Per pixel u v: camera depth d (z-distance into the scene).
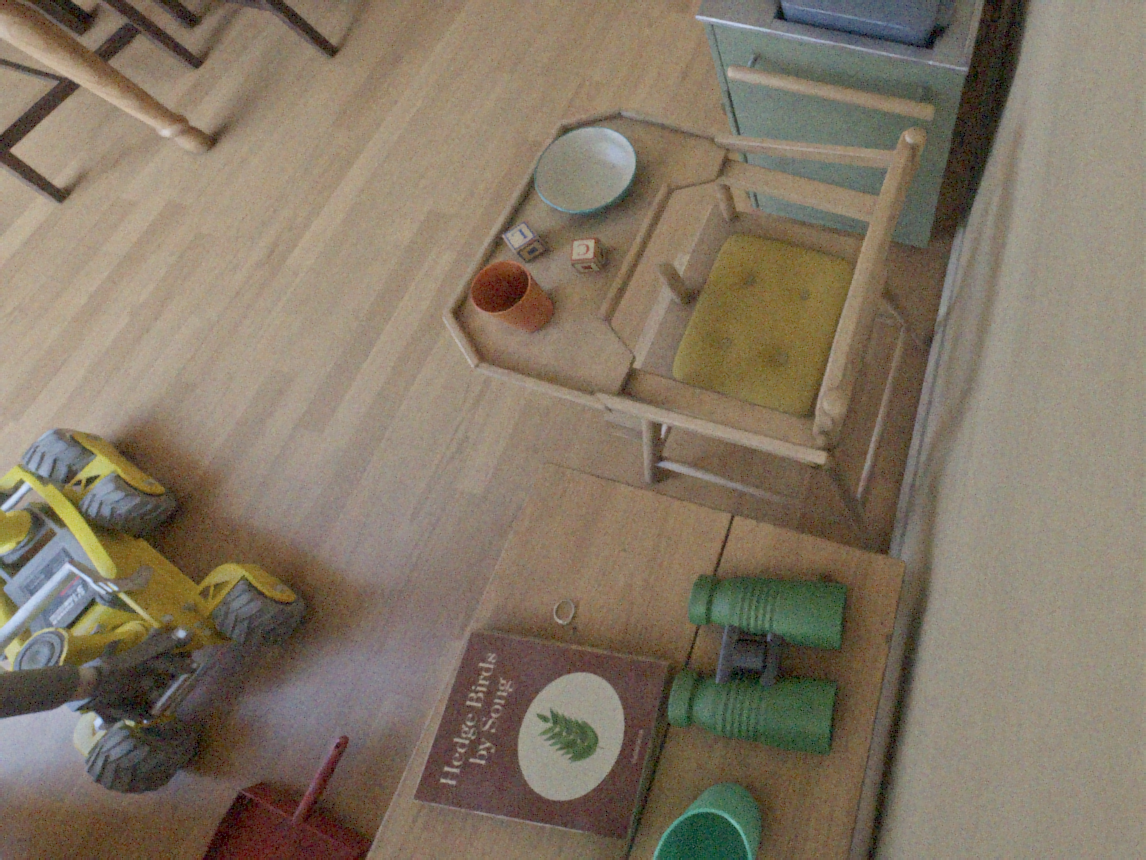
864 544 1.320
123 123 1.851
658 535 0.694
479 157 1.810
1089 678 0.203
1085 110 0.417
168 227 1.708
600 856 0.579
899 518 1.289
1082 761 0.194
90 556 1.221
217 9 2.043
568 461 1.459
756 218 1.077
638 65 1.957
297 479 1.438
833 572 0.679
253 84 1.915
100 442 1.407
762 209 1.620
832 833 0.587
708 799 0.546
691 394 0.812
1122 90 0.332
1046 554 0.280
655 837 0.585
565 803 0.578
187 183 1.766
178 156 1.804
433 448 1.469
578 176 0.926
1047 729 0.230
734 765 0.608
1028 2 1.176
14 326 1.587
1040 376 0.372
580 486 0.714
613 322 1.602
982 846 0.277
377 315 1.606
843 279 1.003
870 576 0.678
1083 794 0.189
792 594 0.628
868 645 0.651
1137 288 0.241
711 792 0.569
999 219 0.811
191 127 1.762
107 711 1.085
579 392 0.784
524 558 0.683
